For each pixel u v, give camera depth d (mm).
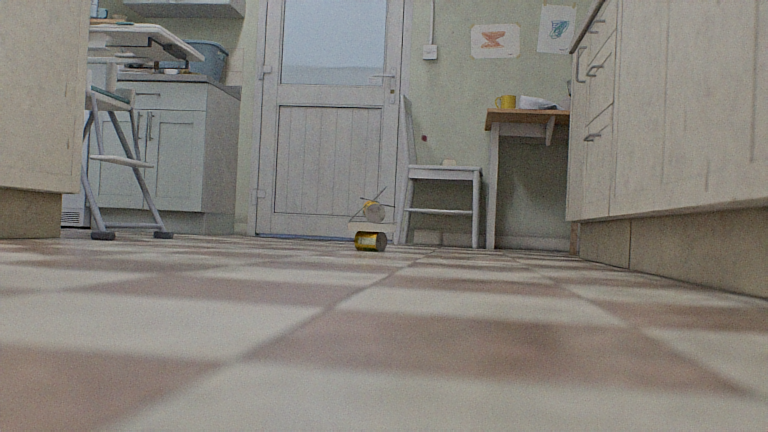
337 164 4550
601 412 347
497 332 614
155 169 4052
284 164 4591
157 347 464
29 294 724
